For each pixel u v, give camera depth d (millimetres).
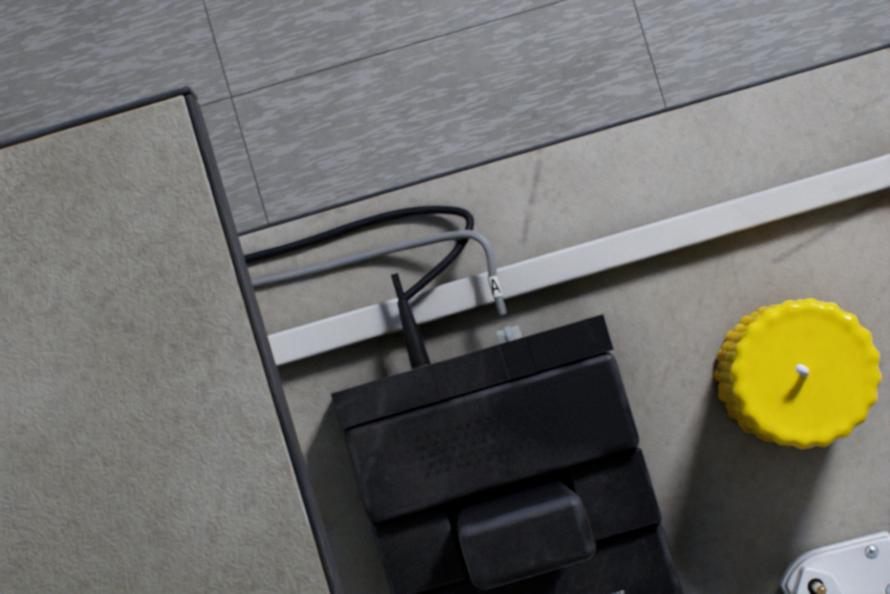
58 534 587
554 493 1016
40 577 587
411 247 1140
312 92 1894
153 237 589
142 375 588
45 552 587
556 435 1102
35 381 588
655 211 1150
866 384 1074
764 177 1150
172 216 589
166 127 590
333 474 1147
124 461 588
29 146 590
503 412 1103
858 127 1151
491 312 1149
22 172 590
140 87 1894
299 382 1148
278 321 1149
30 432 588
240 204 1891
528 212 1150
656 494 1146
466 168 1151
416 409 1104
